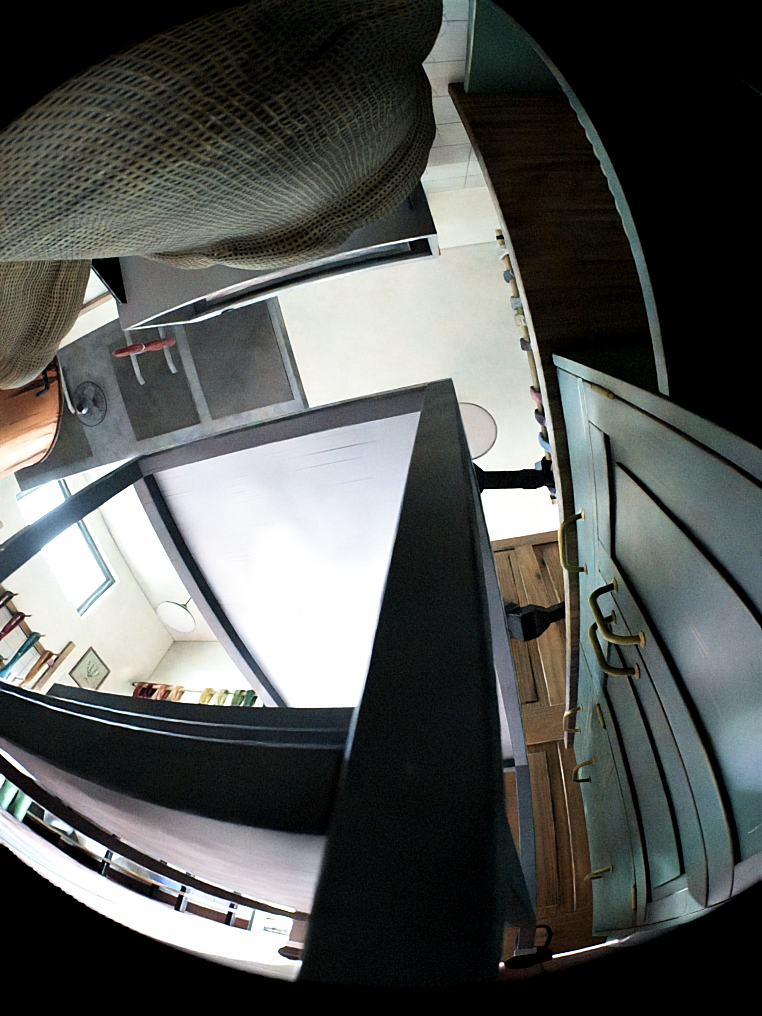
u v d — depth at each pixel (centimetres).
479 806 6.3
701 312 25.5
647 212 22.9
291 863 17.9
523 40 24.3
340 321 267.1
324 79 9.4
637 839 34.5
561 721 121.4
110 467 321.6
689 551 29.0
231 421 199.3
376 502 61.7
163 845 23.3
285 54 6.8
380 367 277.9
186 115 7.8
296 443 59.0
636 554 42.6
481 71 35.6
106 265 68.8
